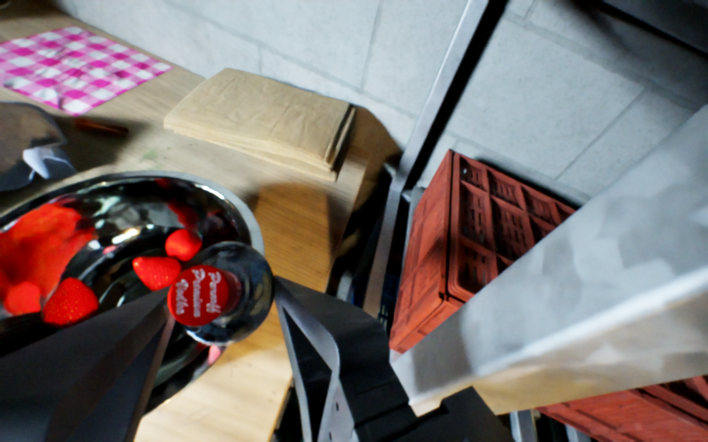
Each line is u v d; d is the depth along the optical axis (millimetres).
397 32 460
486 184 413
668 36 377
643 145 475
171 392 205
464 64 465
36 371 50
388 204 593
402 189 643
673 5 324
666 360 54
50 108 429
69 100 450
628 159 496
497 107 497
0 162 333
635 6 333
